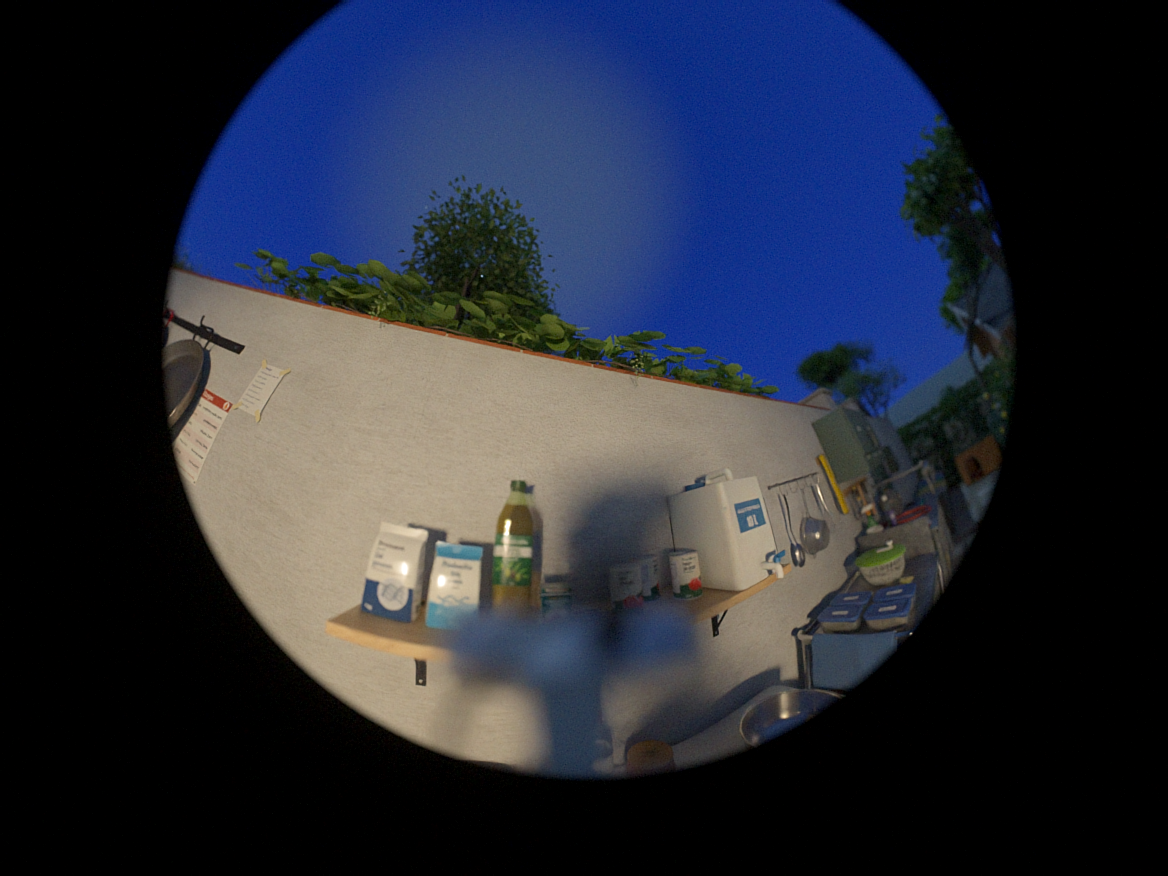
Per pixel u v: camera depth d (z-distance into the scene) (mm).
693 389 1058
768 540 421
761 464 900
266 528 203
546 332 882
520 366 803
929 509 509
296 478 313
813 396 1861
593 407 804
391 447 482
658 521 610
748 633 400
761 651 353
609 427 774
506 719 168
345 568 265
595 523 557
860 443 952
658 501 654
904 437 2757
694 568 404
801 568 588
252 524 183
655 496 662
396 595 218
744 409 1112
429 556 369
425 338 722
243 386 323
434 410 593
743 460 880
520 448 625
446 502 462
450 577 276
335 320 604
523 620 55
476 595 275
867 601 303
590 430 742
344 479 379
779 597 495
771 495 801
